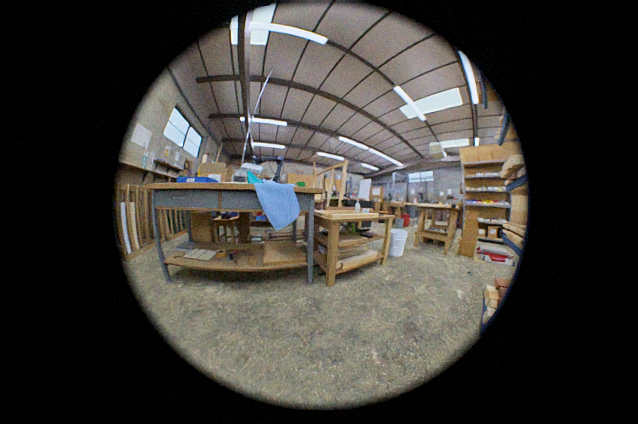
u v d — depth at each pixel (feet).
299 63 4.345
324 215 3.360
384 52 2.654
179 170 4.835
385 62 3.377
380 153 17.111
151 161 1.899
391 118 9.471
